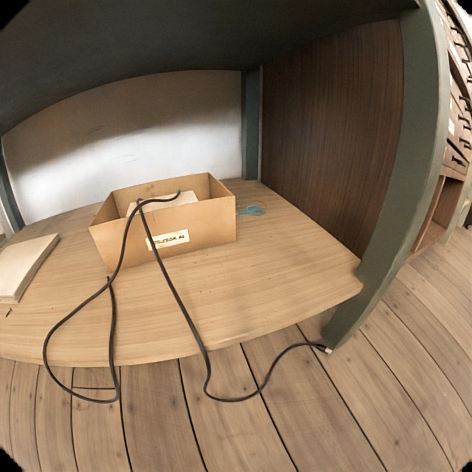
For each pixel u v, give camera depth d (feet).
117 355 0.524
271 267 0.949
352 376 0.933
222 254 1.039
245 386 0.962
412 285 1.539
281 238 1.168
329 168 1.279
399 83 0.530
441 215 1.892
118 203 1.240
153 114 1.706
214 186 1.323
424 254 1.965
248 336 0.661
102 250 0.816
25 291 0.659
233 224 1.070
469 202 2.281
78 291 0.752
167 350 0.574
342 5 0.282
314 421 0.728
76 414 0.562
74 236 1.208
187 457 0.545
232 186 2.013
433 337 0.980
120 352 0.536
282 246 1.098
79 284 0.793
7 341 0.352
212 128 2.029
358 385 0.868
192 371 1.036
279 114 1.701
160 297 0.778
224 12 0.461
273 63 1.473
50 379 0.684
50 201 1.657
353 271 0.901
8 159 1.027
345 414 0.722
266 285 0.848
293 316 0.704
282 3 0.368
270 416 0.797
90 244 1.114
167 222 0.902
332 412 0.755
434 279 1.549
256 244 1.116
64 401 0.598
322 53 0.890
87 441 0.428
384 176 0.852
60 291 0.729
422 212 0.523
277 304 0.757
